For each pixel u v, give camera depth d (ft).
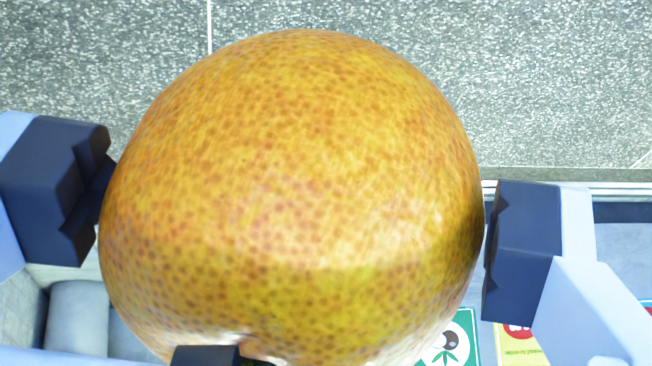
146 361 12.049
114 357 11.953
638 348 0.330
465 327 8.983
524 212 0.388
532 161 8.694
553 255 0.370
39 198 0.368
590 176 9.312
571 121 7.800
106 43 5.747
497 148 8.259
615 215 10.207
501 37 6.191
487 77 6.783
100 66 6.030
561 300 0.370
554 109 7.506
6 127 0.387
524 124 7.761
